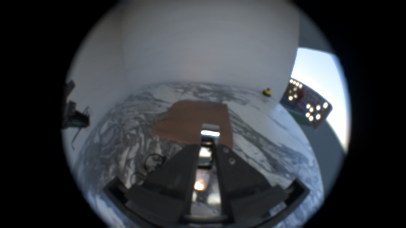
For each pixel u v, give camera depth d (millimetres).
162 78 735
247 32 314
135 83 776
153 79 744
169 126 228
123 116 263
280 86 574
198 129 224
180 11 195
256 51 423
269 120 283
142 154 151
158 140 194
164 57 561
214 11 206
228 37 394
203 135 77
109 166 77
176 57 568
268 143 192
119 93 623
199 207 79
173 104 339
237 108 340
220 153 71
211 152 79
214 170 144
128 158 128
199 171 83
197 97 408
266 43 327
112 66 340
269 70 506
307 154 106
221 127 230
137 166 122
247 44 401
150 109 313
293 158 126
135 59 520
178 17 250
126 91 751
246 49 438
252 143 197
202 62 596
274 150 169
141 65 595
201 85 584
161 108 320
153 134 203
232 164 53
